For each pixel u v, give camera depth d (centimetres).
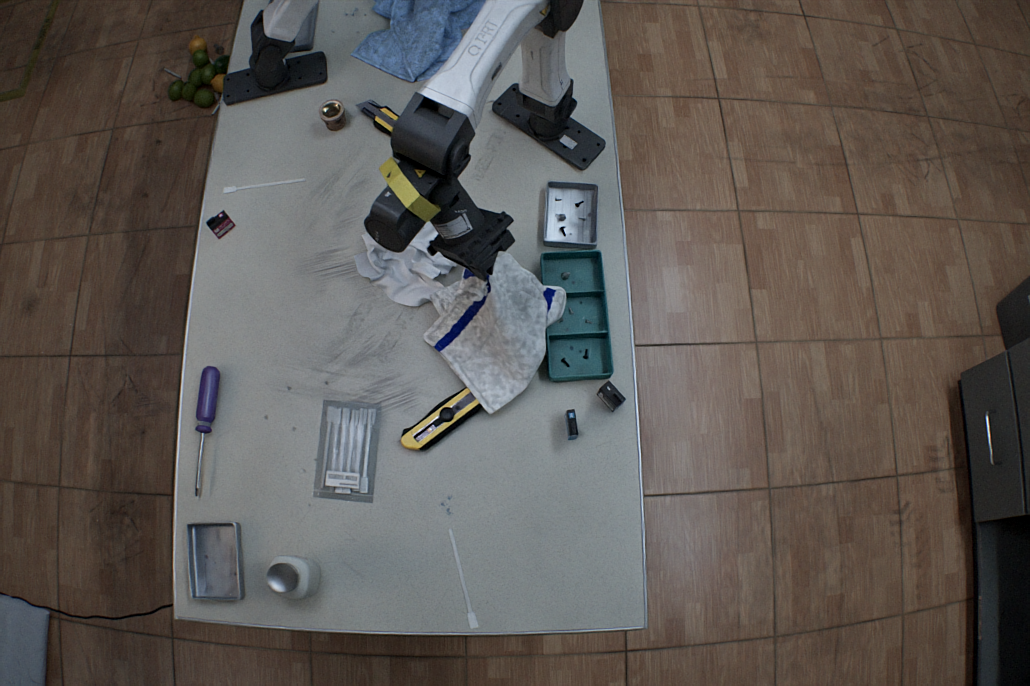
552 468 106.3
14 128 220.5
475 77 76.1
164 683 167.6
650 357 193.5
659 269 200.8
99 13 235.1
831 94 218.9
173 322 197.5
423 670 170.4
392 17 128.1
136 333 196.6
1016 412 152.3
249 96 124.2
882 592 173.5
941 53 226.5
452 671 170.3
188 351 111.8
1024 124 218.3
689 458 185.6
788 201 207.0
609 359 109.4
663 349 194.1
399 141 77.1
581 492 105.2
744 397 190.1
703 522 180.7
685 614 173.8
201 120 217.4
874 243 203.1
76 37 232.0
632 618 99.7
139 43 228.8
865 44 226.1
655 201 206.9
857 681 166.3
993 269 200.8
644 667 170.0
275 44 113.1
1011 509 150.5
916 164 211.6
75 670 167.2
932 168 211.3
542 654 171.5
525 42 93.1
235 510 104.5
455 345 110.0
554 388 109.7
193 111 218.6
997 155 213.7
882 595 173.2
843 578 175.1
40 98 223.9
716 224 204.8
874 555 176.6
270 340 112.2
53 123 220.0
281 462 106.6
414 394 109.6
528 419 108.4
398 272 114.8
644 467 185.1
